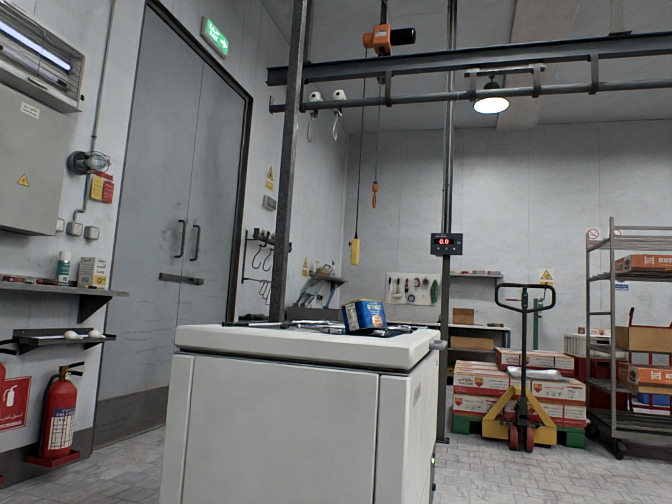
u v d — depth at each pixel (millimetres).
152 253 3177
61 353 2399
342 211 7732
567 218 6747
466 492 2433
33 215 2049
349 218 7697
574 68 5418
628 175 6590
